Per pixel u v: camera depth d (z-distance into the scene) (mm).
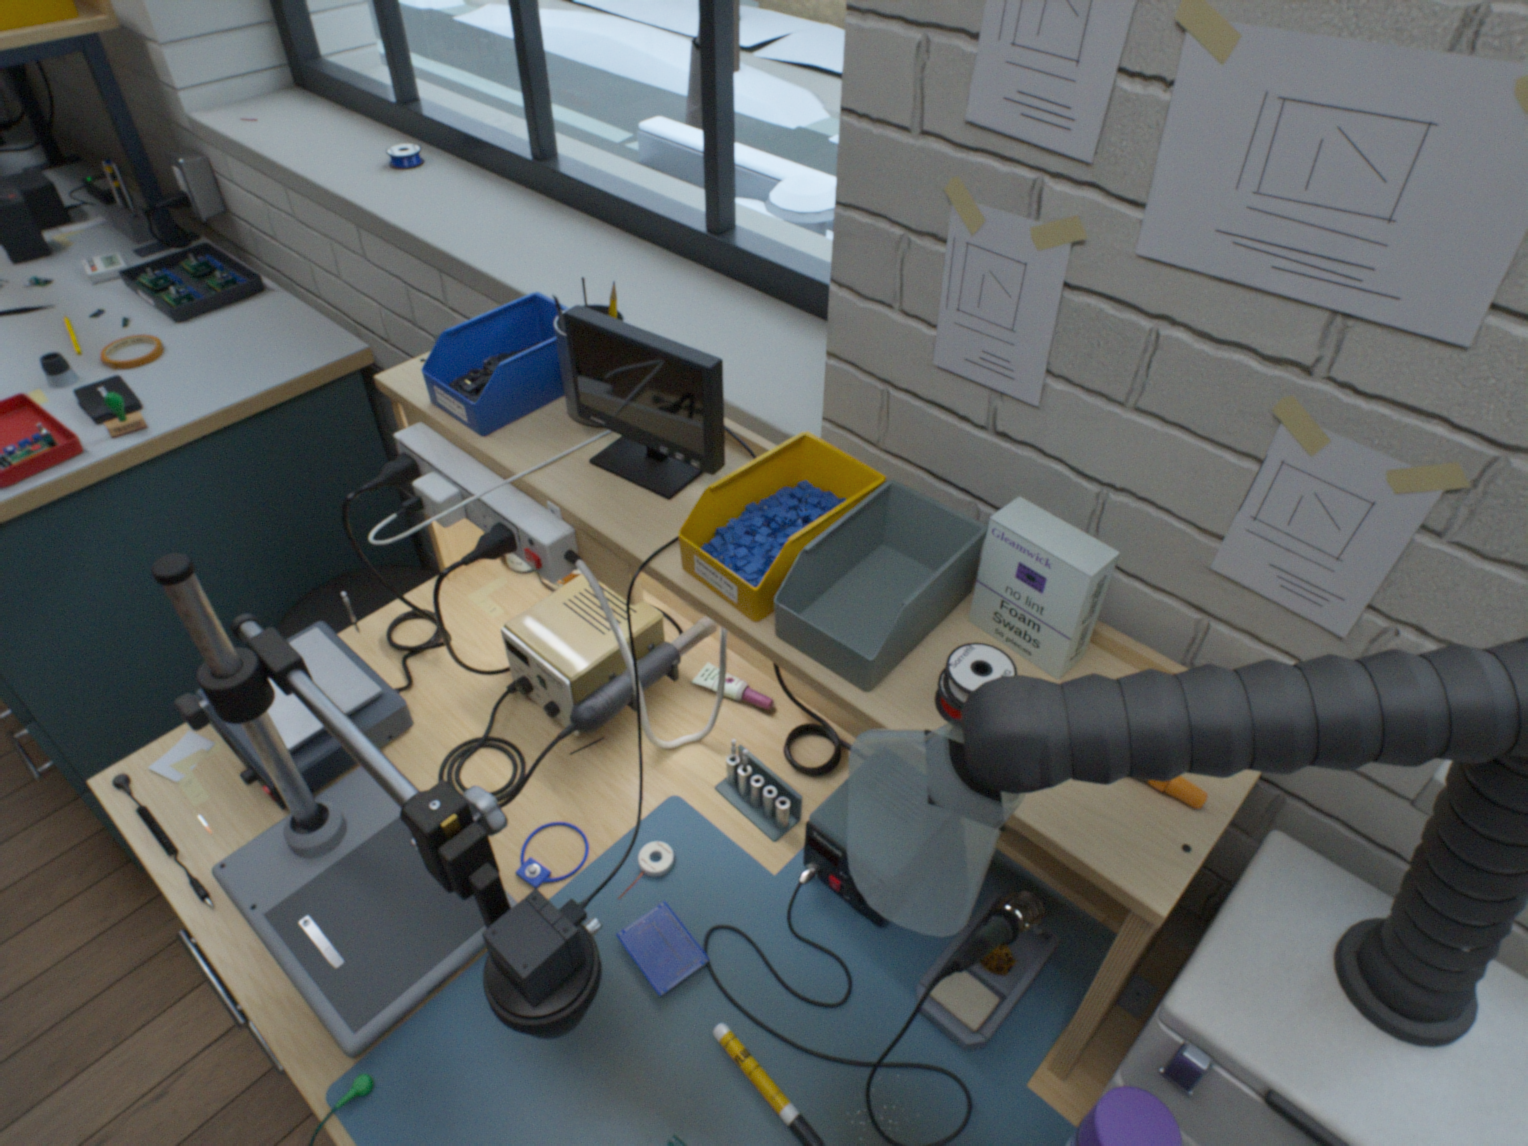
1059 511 852
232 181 1781
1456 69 516
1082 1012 819
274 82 1855
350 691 1151
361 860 1035
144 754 1164
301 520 1732
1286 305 637
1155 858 702
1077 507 836
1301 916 743
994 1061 913
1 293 1789
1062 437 810
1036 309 763
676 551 940
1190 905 990
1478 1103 647
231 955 985
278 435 1624
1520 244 537
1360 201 577
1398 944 660
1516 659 485
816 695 1198
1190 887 977
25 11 1624
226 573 1672
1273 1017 687
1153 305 699
